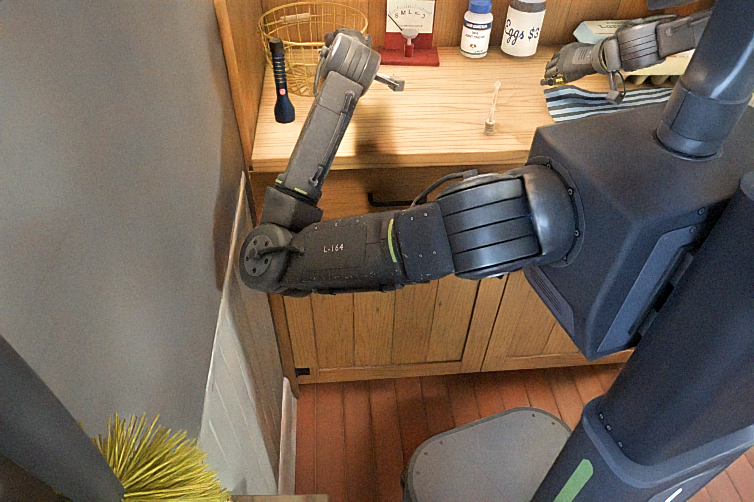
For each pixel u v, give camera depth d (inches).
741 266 15.57
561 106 43.05
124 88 17.41
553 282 23.07
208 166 28.50
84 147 14.42
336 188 40.77
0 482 10.29
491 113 39.40
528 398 63.63
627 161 19.87
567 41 53.05
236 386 33.11
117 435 10.14
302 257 25.76
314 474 56.45
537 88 46.23
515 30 48.25
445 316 54.26
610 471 23.47
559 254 20.86
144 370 17.99
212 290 28.07
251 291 40.43
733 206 15.54
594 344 22.83
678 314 18.30
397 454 58.25
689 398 19.00
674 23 32.12
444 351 58.89
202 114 27.72
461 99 44.51
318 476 56.33
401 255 21.98
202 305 25.91
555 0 50.02
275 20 45.45
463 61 49.84
